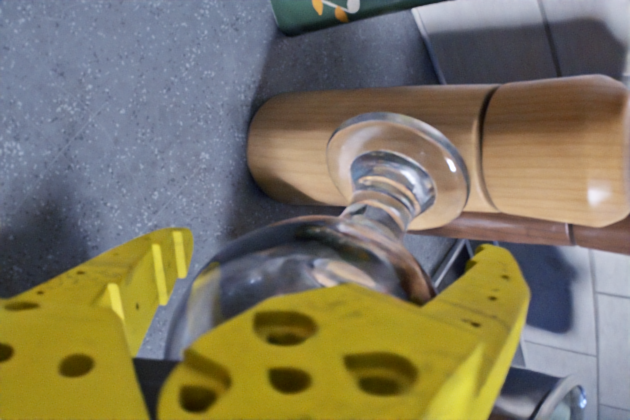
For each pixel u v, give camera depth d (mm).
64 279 80
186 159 214
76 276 81
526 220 239
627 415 453
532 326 466
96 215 188
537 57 283
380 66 298
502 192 150
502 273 86
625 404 444
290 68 250
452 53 323
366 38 288
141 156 200
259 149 224
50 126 172
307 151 203
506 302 75
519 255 413
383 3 192
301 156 206
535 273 414
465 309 73
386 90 189
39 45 165
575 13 246
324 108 202
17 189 165
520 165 140
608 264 350
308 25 227
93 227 187
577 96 128
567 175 129
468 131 153
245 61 231
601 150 121
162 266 100
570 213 137
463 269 376
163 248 101
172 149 209
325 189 207
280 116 218
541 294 427
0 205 160
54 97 172
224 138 227
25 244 168
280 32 244
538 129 134
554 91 135
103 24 182
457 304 74
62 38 171
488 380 58
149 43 197
